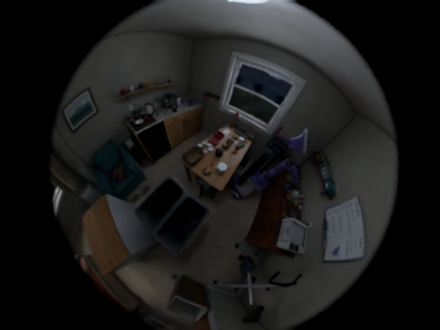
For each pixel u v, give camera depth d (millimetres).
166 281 543
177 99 1460
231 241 1213
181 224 1108
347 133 567
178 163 1816
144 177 1266
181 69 1191
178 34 492
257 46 633
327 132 895
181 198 692
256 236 1044
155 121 1132
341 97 428
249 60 886
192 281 651
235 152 1344
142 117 1066
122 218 541
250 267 730
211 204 1522
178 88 1500
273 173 965
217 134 1532
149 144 1278
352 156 454
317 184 948
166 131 1456
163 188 767
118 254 241
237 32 452
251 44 639
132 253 338
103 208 385
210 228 1274
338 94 440
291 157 1633
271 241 743
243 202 1693
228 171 1137
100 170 667
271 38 374
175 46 685
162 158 1768
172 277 609
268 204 1339
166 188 817
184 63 1121
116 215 476
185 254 926
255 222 1336
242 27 323
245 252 1080
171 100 1400
